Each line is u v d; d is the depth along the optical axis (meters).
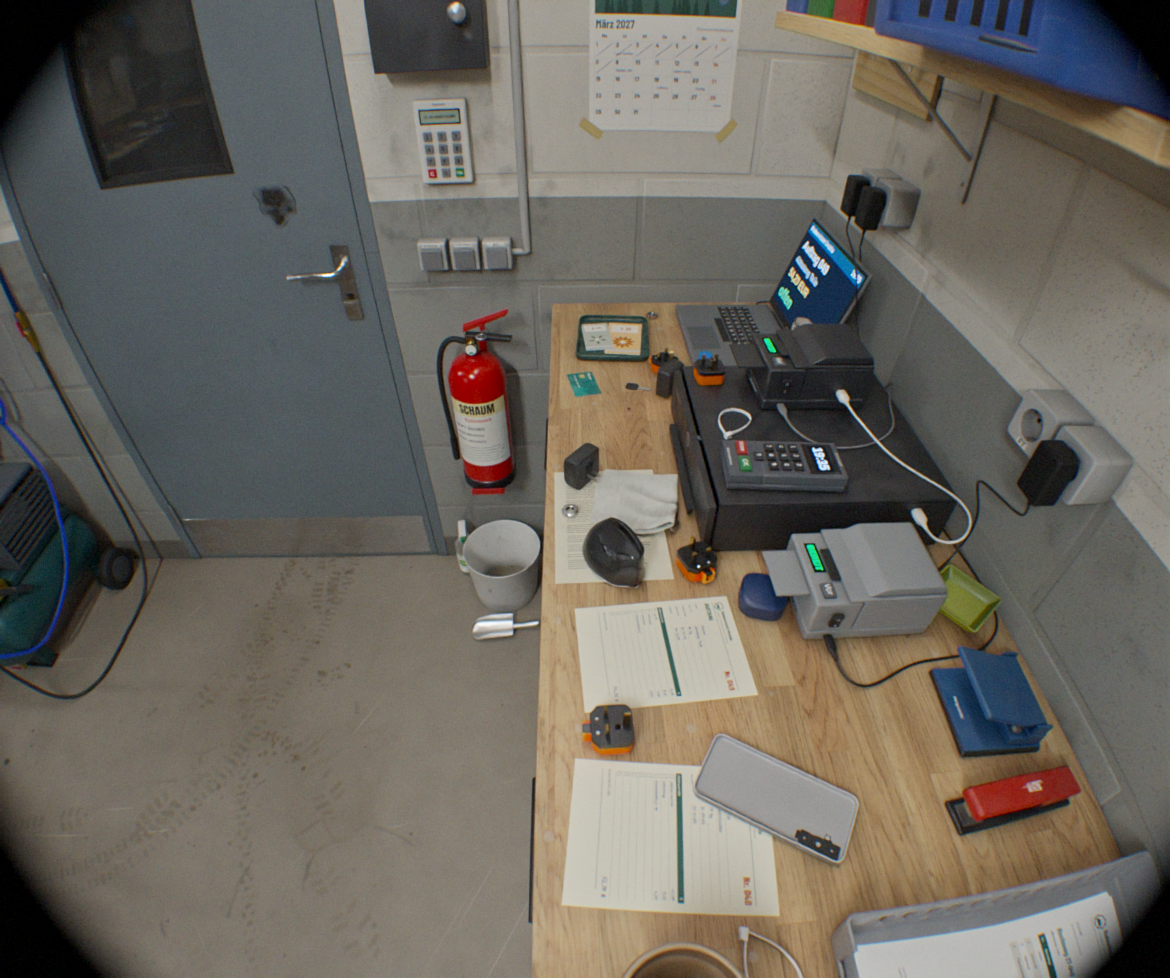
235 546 2.060
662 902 0.551
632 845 0.590
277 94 1.157
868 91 1.079
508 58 1.142
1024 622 0.753
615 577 0.821
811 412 0.978
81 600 1.937
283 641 1.852
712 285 1.490
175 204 1.288
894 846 0.583
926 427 0.988
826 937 0.523
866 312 1.186
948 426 0.925
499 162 1.278
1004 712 0.620
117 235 1.321
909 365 1.035
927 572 0.731
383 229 1.363
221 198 1.290
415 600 1.981
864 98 1.126
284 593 1.992
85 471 1.800
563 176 1.306
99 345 1.512
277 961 1.209
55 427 1.678
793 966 0.506
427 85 1.167
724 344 1.307
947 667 0.740
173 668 1.762
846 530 0.797
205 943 1.218
